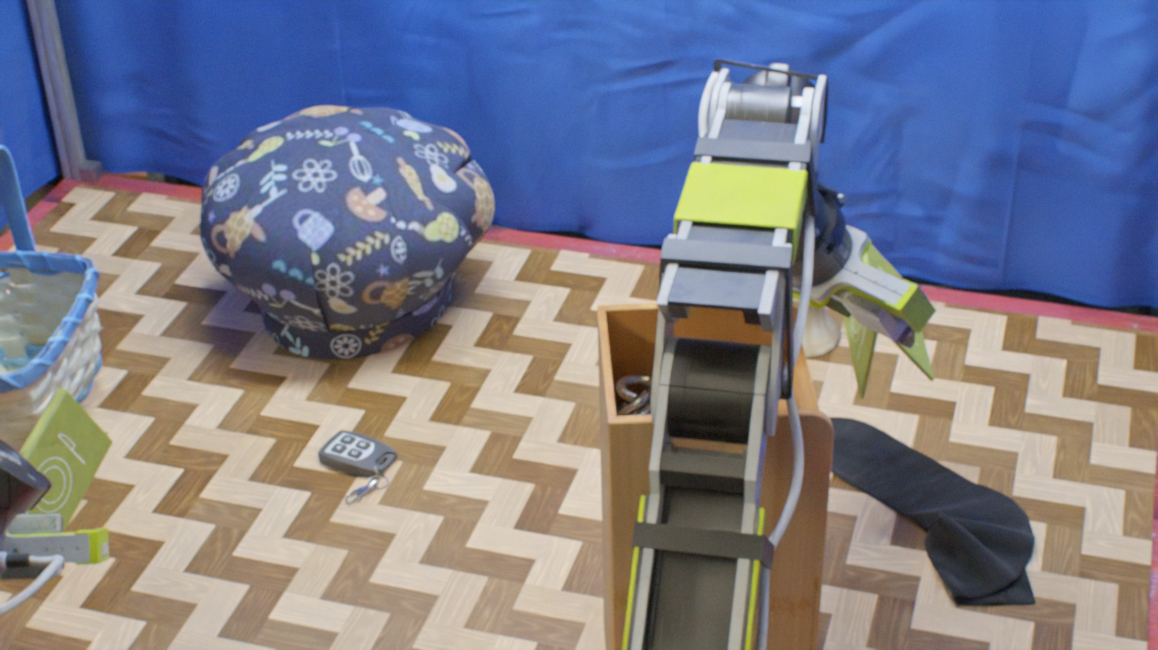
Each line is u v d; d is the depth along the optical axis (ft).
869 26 5.208
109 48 6.064
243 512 4.733
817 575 3.703
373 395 5.162
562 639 4.304
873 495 4.718
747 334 3.838
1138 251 5.364
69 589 4.493
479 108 5.751
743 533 3.132
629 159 5.672
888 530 4.610
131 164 6.326
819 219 4.007
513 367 5.263
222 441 4.995
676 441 3.485
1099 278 5.431
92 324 5.031
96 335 5.052
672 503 3.269
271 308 5.166
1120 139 5.162
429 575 4.508
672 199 5.747
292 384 5.218
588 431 4.995
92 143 6.311
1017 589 4.400
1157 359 5.219
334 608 4.414
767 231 3.282
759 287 3.096
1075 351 5.263
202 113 6.069
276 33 5.846
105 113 6.204
